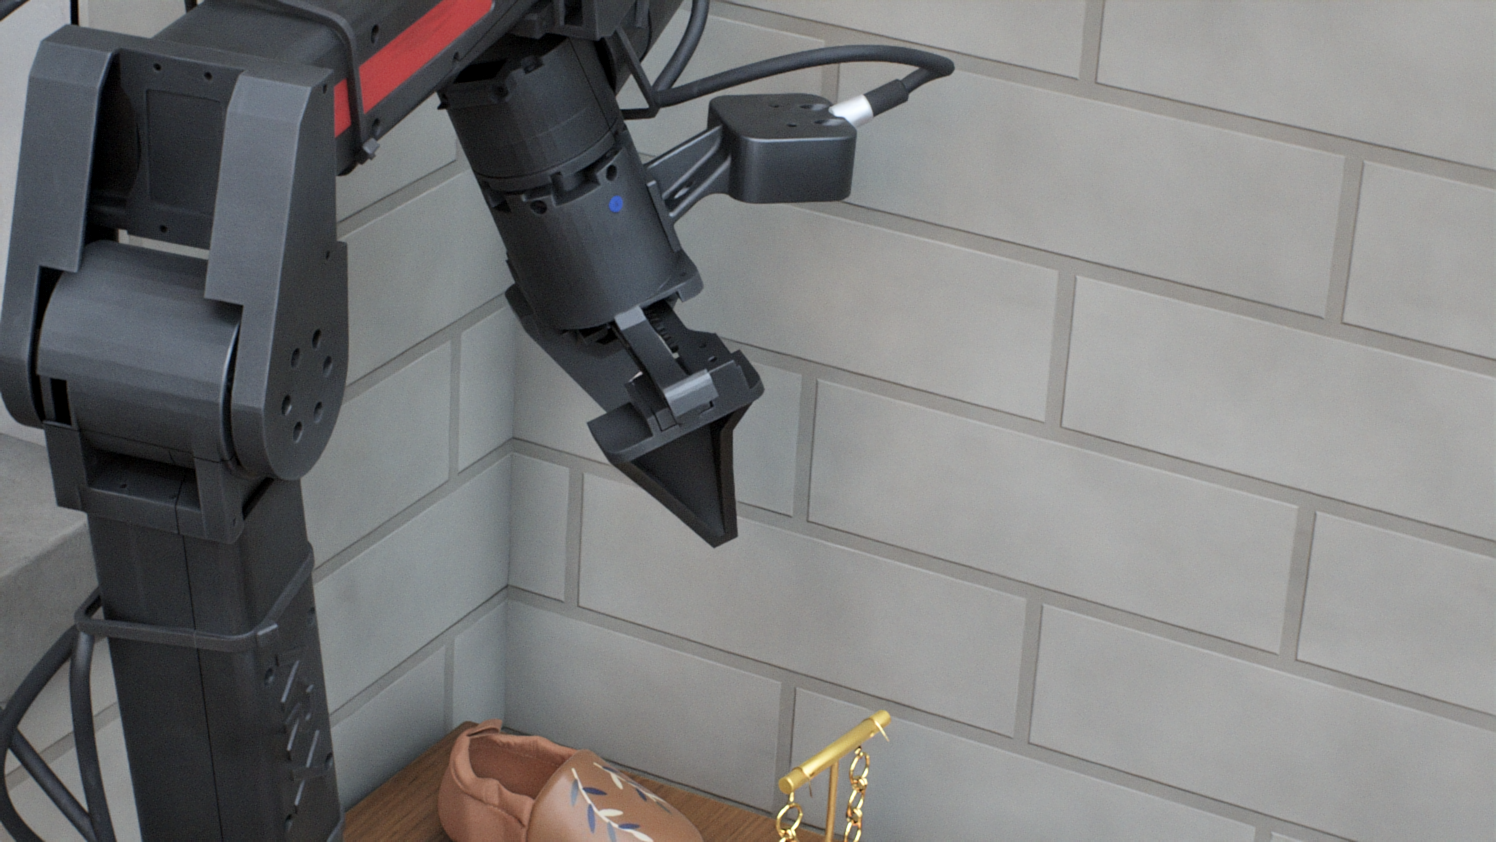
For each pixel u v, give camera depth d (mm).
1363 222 1365
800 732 1580
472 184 1510
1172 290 1414
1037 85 1411
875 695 1554
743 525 1555
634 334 1258
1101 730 1504
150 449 1008
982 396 1474
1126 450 1450
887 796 1570
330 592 1488
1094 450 1457
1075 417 1456
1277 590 1439
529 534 1614
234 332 987
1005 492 1485
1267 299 1396
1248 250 1392
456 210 1504
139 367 993
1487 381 1363
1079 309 1437
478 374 1556
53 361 1001
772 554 1553
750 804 1608
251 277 981
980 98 1425
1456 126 1333
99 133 1021
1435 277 1358
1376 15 1332
